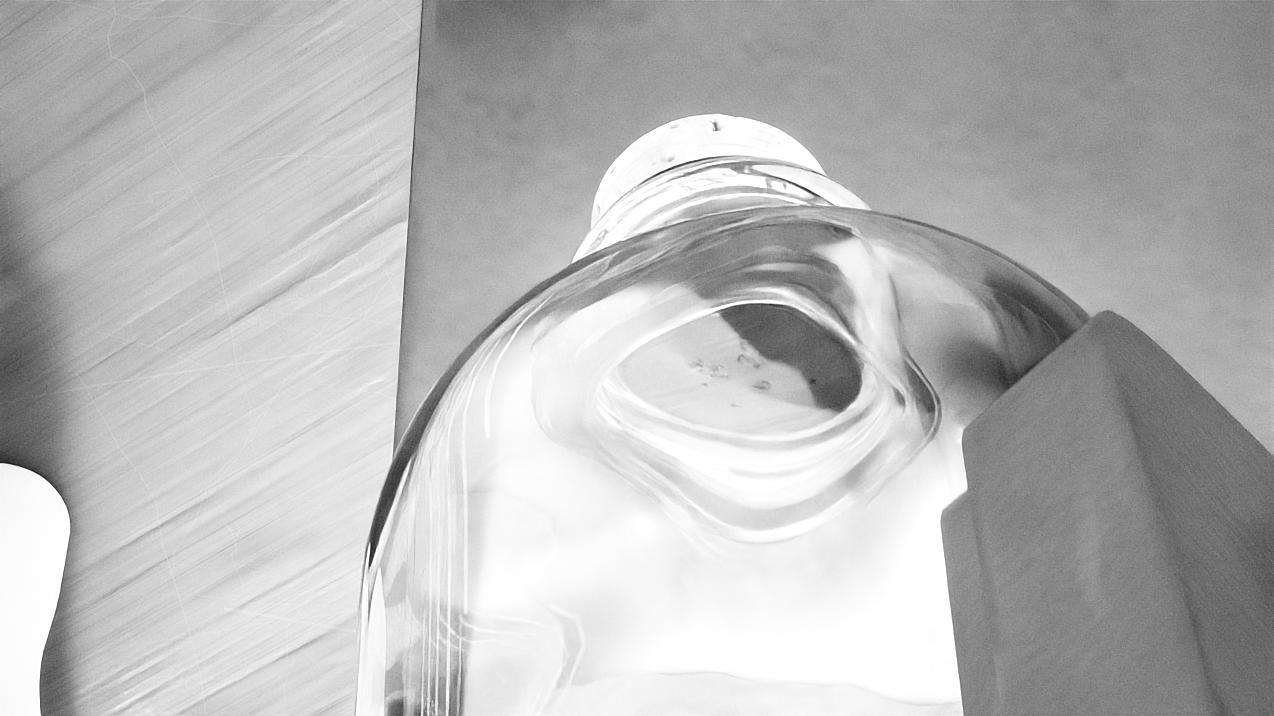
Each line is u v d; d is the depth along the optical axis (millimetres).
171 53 368
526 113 360
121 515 418
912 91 355
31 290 393
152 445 409
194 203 382
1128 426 54
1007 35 350
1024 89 355
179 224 385
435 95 359
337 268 388
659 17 350
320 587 425
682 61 354
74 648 435
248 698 440
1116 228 367
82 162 379
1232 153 359
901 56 352
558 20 351
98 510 417
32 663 389
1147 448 53
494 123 361
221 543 420
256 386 402
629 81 356
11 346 399
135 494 415
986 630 55
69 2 364
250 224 384
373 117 373
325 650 433
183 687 439
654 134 133
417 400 390
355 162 377
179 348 398
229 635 432
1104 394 56
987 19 349
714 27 351
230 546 421
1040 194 364
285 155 377
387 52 366
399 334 395
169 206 383
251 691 439
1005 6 347
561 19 351
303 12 363
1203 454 58
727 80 356
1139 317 376
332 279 389
